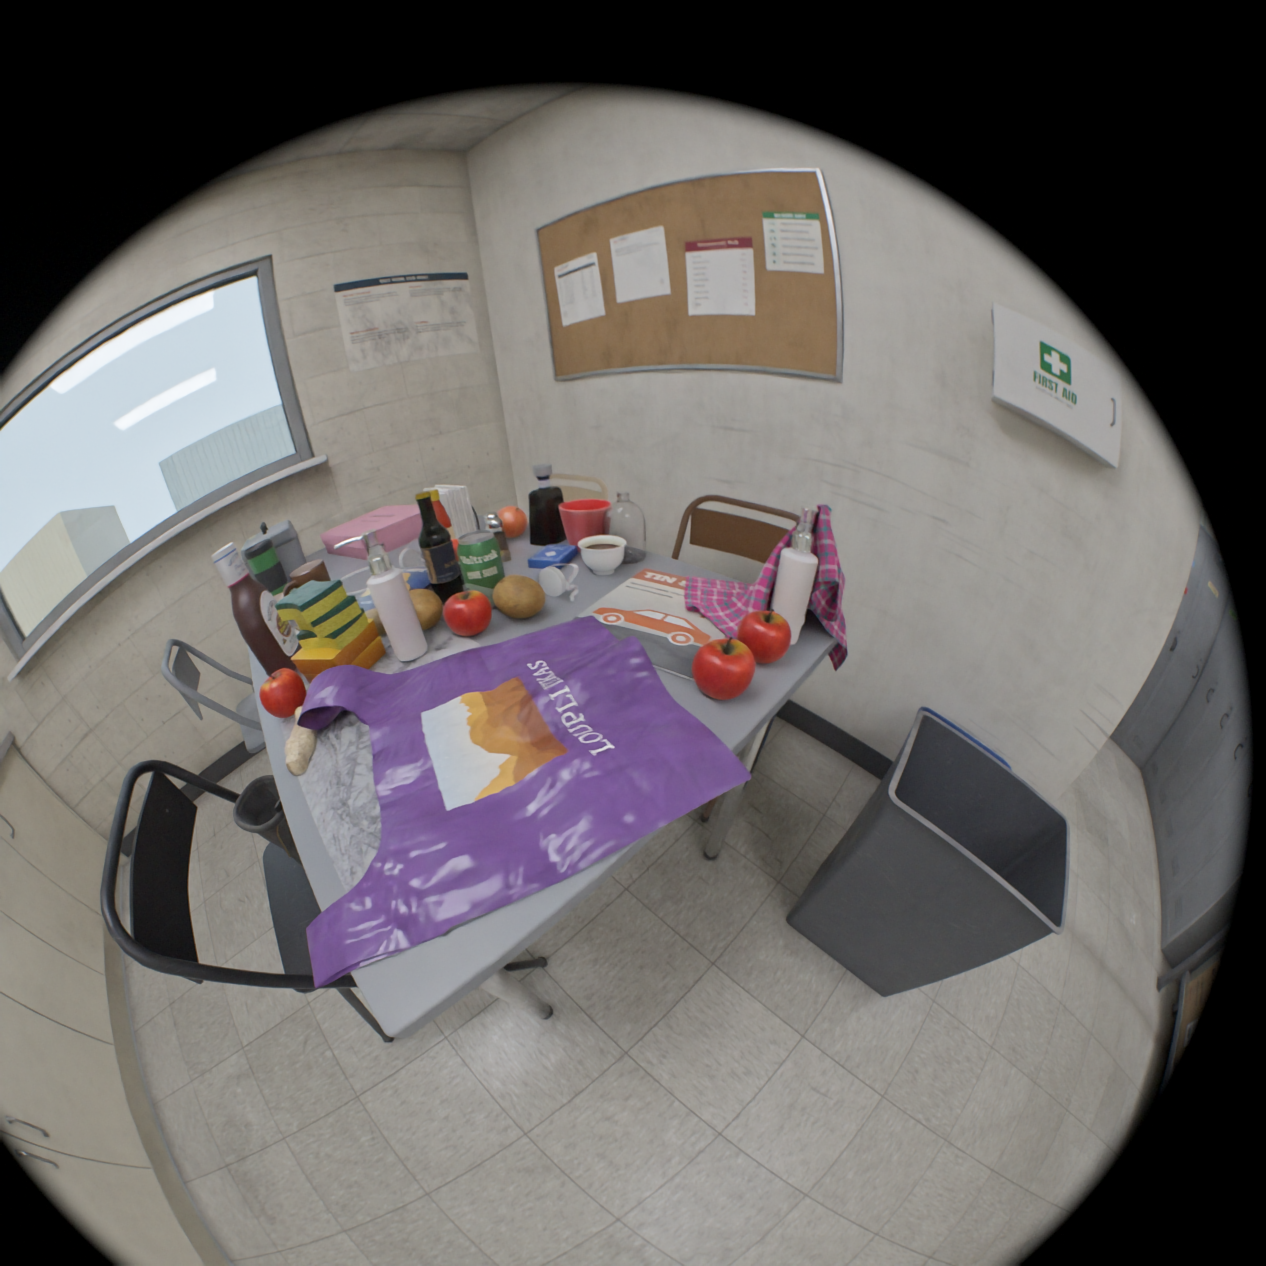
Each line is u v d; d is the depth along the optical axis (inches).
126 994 29.71
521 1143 24.54
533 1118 26.19
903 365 15.85
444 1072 29.27
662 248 19.56
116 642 34.17
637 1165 22.38
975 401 12.84
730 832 44.04
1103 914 20.88
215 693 51.23
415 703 17.88
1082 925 22.28
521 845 12.62
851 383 21.25
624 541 25.06
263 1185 17.43
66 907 24.97
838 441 26.85
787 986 31.62
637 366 35.57
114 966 30.68
